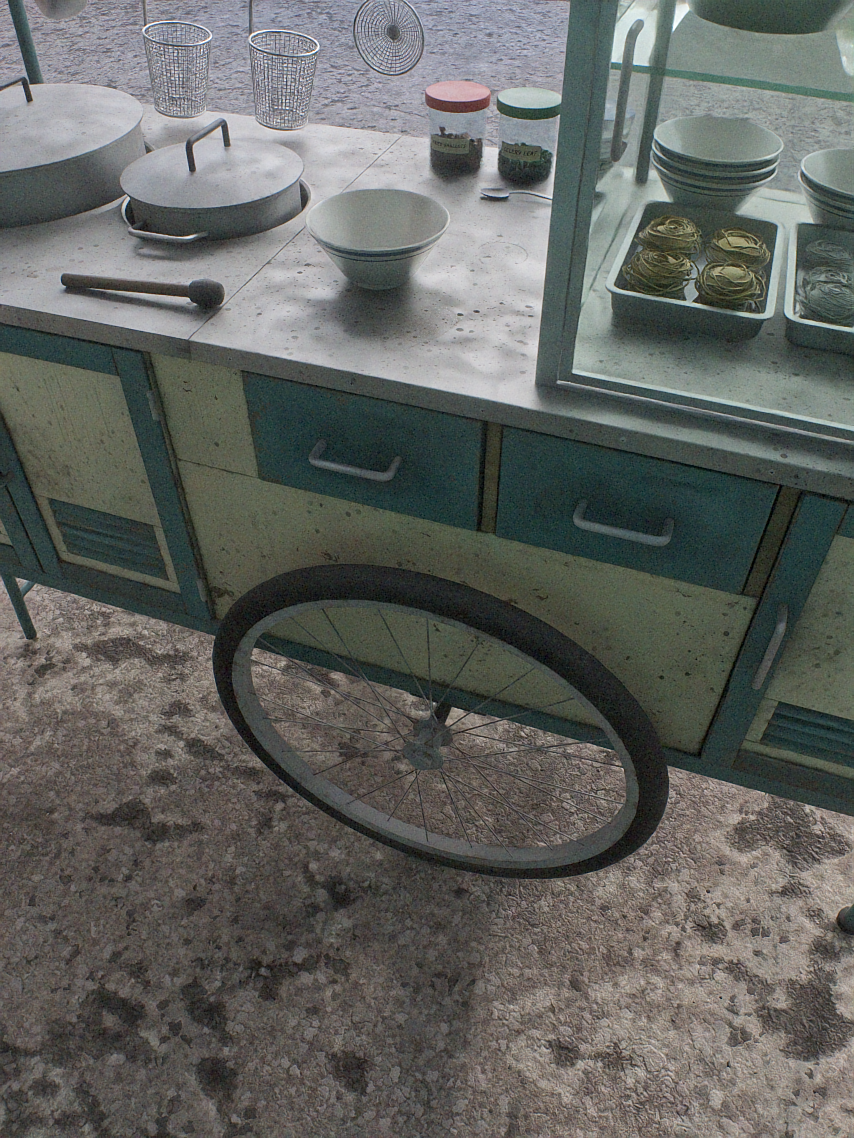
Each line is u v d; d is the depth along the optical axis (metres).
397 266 0.972
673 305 0.937
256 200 1.088
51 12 1.299
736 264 0.989
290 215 1.158
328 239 1.020
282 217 1.143
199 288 0.965
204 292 0.965
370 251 0.937
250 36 1.256
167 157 1.145
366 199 1.048
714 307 0.930
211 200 1.077
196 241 1.109
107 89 1.296
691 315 0.946
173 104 1.384
